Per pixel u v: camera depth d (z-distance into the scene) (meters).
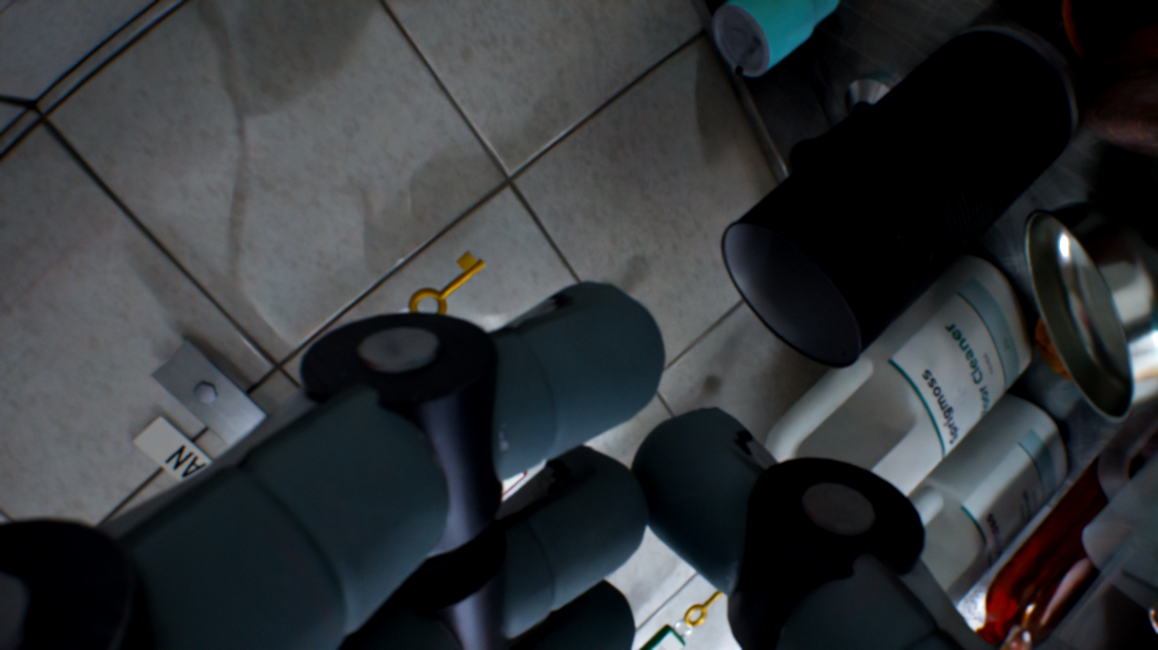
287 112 0.380
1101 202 0.368
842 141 0.339
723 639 0.680
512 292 0.474
